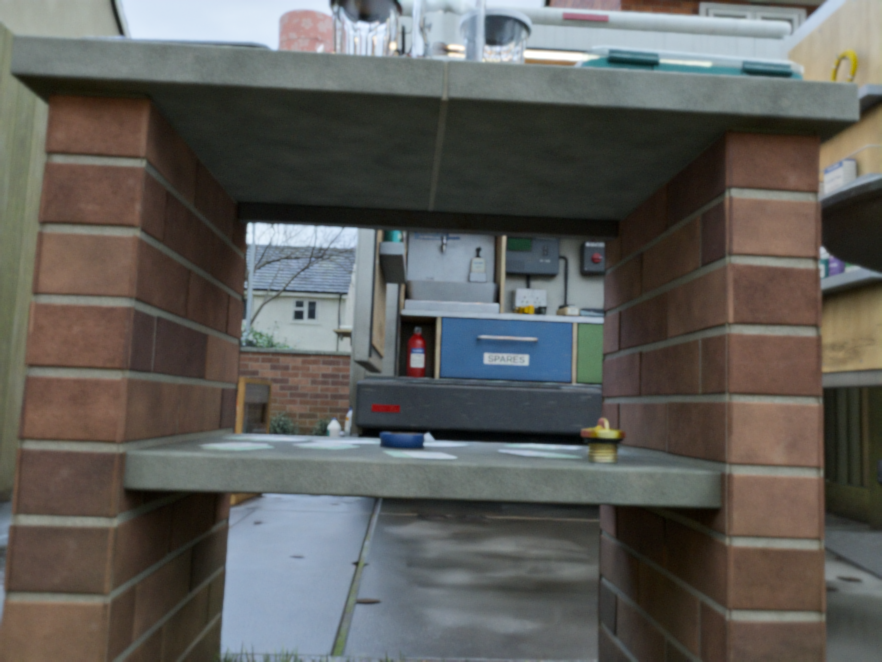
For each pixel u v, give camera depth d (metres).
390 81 0.804
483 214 1.276
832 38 3.021
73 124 0.814
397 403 3.258
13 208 2.825
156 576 0.916
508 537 2.595
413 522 2.846
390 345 3.357
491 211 1.260
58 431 0.781
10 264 2.821
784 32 3.602
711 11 8.541
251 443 0.991
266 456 0.809
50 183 0.807
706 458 0.870
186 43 0.859
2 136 2.729
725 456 0.819
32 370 0.789
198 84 0.795
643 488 0.823
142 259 0.821
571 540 2.583
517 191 1.138
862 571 2.239
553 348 3.481
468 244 3.761
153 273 0.858
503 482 0.817
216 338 1.156
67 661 0.759
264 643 1.372
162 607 0.945
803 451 0.817
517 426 3.273
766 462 0.814
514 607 1.685
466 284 3.497
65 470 0.779
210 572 1.178
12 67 0.786
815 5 8.637
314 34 1.020
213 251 1.122
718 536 0.835
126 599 0.816
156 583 0.917
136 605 0.853
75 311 0.794
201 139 0.961
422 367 3.505
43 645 0.760
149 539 0.885
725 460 0.819
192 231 1.004
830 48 3.032
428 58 0.809
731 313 0.827
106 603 0.767
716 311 0.858
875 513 3.145
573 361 3.480
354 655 1.325
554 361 3.476
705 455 0.873
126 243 0.805
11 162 2.800
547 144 0.932
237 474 0.804
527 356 3.471
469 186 1.122
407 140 0.937
